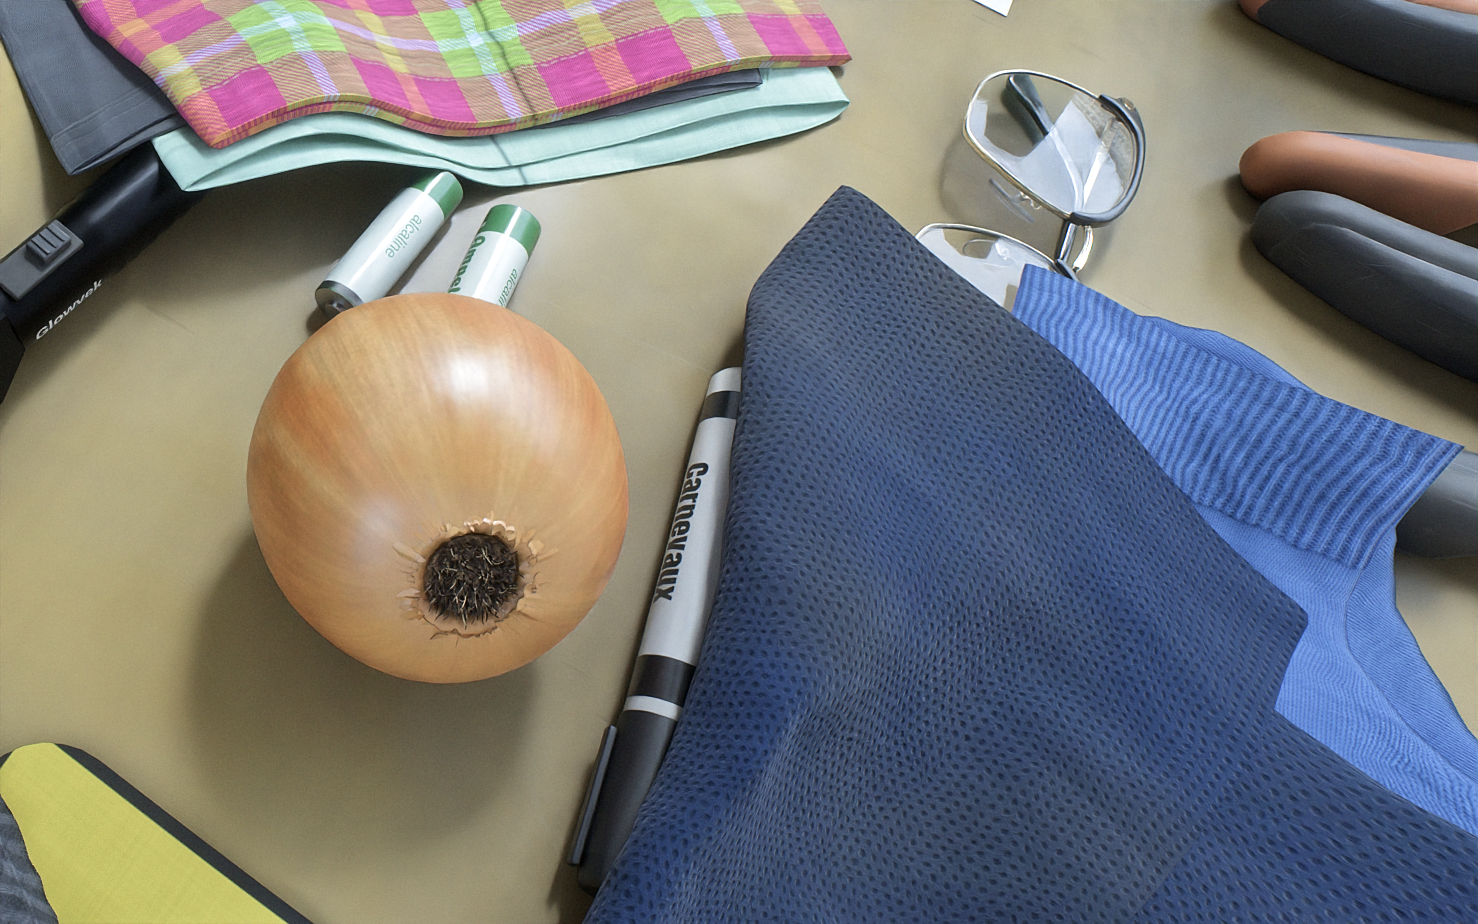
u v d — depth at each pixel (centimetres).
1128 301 32.8
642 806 23.7
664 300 32.5
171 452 29.9
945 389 28.9
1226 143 35.9
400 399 22.8
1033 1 38.7
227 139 30.8
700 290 32.7
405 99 33.1
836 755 25.0
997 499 27.5
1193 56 37.7
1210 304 32.8
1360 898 24.1
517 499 22.3
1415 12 36.0
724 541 26.5
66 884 24.7
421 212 32.1
